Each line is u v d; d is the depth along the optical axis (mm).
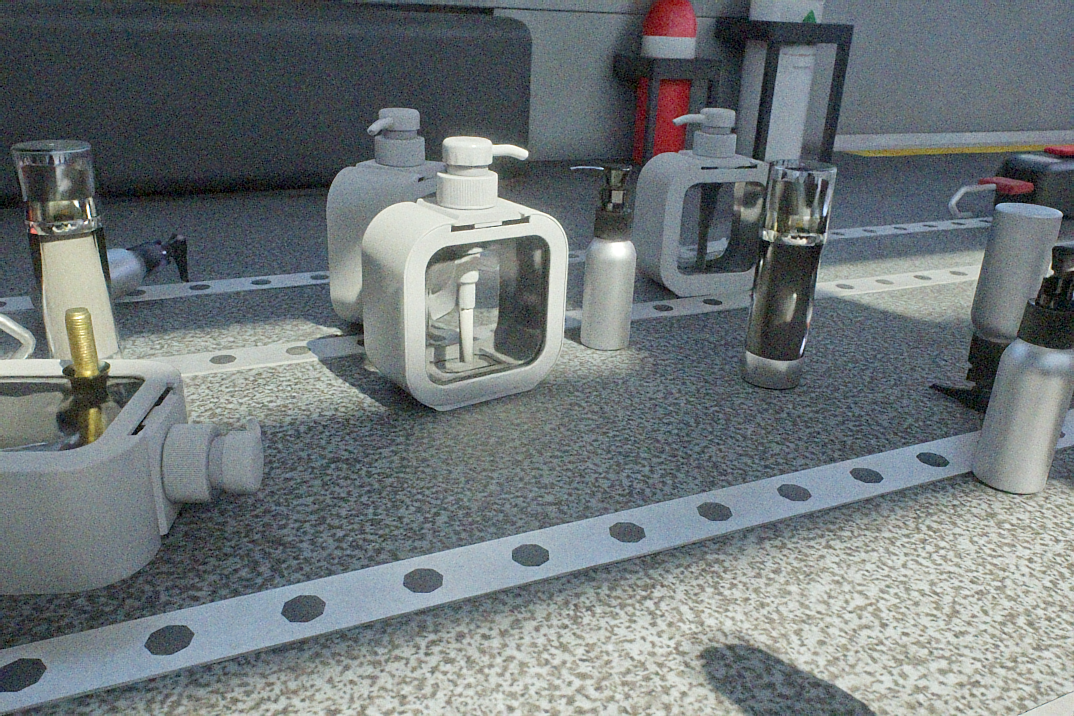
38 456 336
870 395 568
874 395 568
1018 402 436
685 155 745
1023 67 1897
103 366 405
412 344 490
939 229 1043
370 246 504
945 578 381
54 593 347
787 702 308
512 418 514
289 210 1004
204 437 381
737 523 413
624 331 622
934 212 1147
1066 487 462
